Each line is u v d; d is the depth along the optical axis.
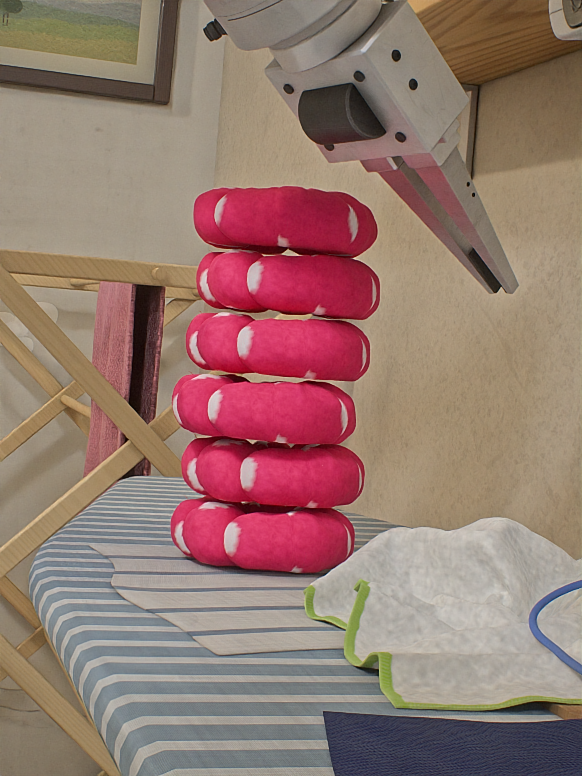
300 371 0.815
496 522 0.748
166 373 2.240
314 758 0.476
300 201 0.807
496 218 1.211
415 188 0.788
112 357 1.560
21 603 2.106
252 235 0.816
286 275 0.812
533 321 1.131
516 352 1.157
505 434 1.167
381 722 0.523
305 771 0.461
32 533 1.441
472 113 1.262
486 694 0.573
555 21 0.573
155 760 0.465
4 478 2.178
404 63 0.715
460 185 0.772
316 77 0.736
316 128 0.745
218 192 0.836
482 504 1.201
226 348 0.816
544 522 1.090
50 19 2.145
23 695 2.208
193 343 0.844
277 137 1.898
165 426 1.473
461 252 0.815
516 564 0.726
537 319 1.124
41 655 2.212
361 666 0.605
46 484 2.197
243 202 0.813
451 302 1.293
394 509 1.397
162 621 0.676
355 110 0.723
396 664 0.579
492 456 1.188
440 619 0.681
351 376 0.843
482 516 1.199
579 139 1.075
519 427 1.143
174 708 0.524
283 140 1.869
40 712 2.217
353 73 0.715
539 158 1.138
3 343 2.074
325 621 0.704
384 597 0.664
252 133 2.027
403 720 0.528
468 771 0.470
